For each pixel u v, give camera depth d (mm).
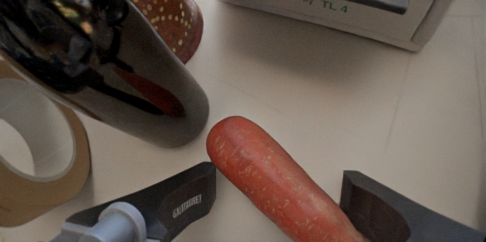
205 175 133
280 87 189
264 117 183
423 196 140
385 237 101
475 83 157
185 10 198
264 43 208
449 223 81
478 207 128
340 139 165
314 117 175
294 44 202
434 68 168
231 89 198
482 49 164
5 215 120
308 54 195
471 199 131
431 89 163
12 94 163
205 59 215
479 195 130
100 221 70
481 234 69
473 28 172
